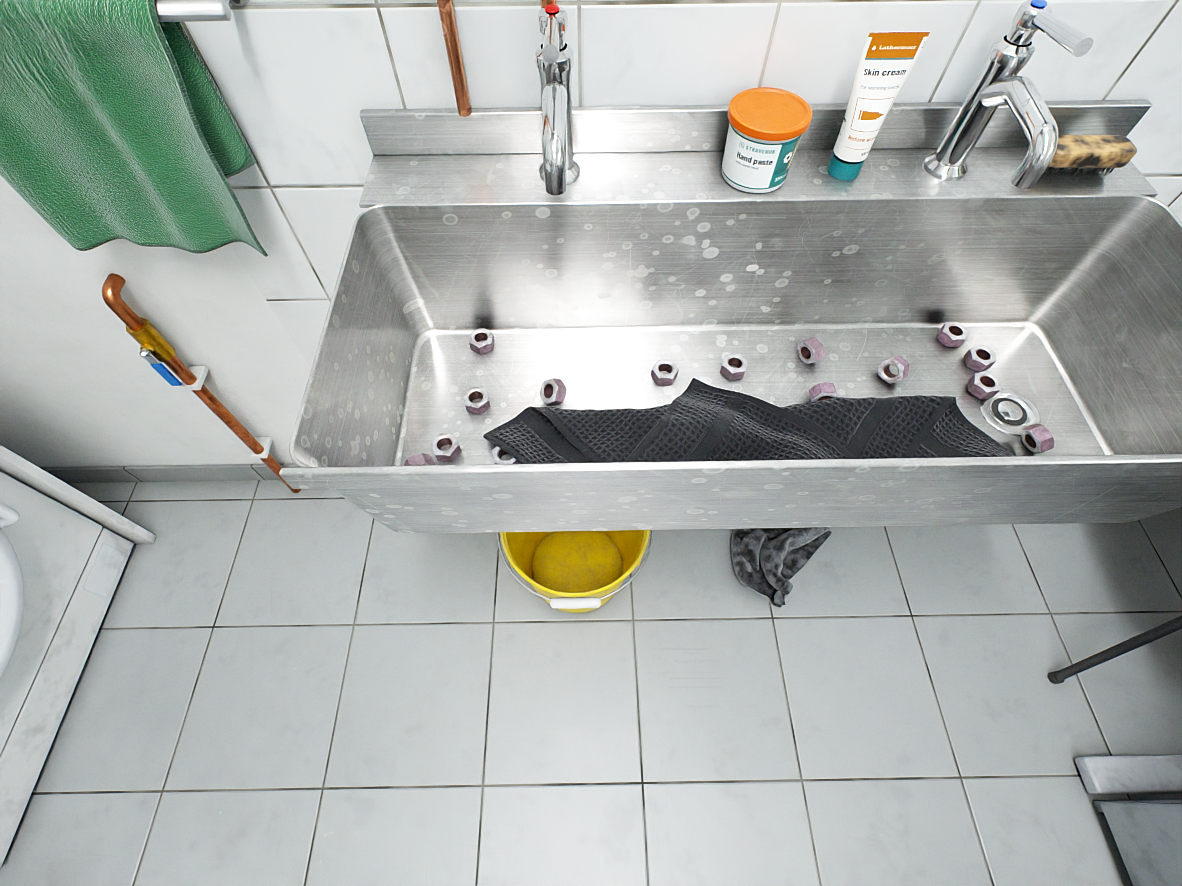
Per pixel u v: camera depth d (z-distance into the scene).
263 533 1.348
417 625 1.238
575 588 1.274
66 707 1.141
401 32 0.593
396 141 0.678
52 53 0.545
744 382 0.747
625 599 1.265
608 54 0.614
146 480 1.411
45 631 1.097
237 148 0.662
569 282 0.733
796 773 1.093
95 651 1.213
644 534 1.076
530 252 0.697
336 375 0.565
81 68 0.549
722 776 1.091
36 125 0.601
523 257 0.703
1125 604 1.255
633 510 0.576
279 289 0.894
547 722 1.140
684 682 1.177
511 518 0.594
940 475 0.485
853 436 0.686
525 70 0.626
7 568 0.979
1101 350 0.705
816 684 1.174
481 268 0.714
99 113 0.588
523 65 0.622
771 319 0.787
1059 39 0.504
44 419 1.192
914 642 1.215
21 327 0.958
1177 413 0.619
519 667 1.193
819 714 1.145
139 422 1.207
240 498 1.395
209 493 1.403
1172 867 0.904
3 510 0.930
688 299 0.758
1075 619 1.239
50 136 0.611
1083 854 1.027
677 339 0.785
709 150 0.694
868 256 0.709
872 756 1.107
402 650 1.211
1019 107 0.545
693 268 0.719
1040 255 0.711
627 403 0.730
